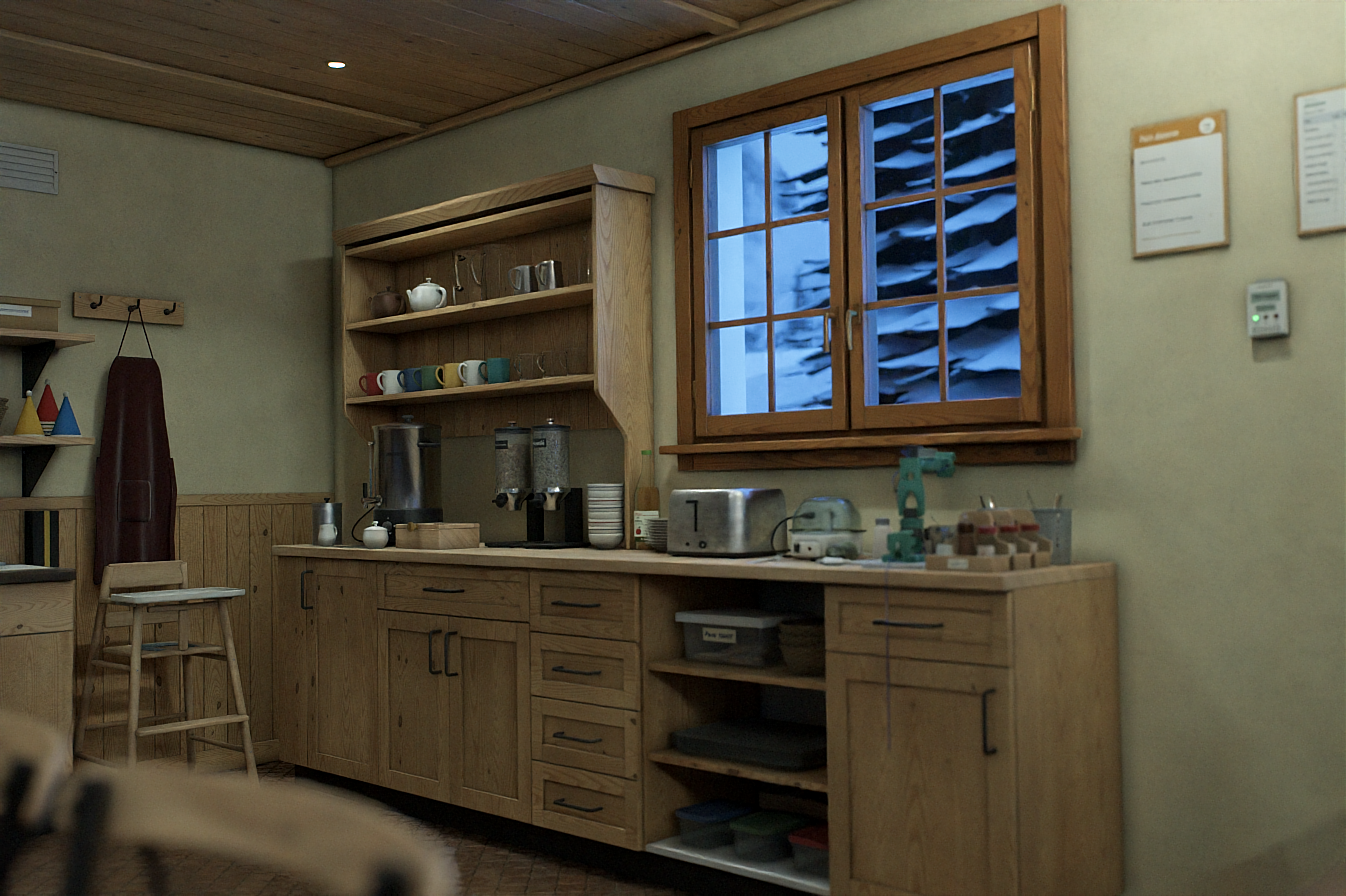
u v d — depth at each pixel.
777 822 3.529
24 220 4.787
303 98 4.783
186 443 5.203
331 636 4.732
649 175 4.390
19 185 4.772
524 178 4.831
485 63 4.441
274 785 1.093
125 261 5.050
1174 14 3.177
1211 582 3.100
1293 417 2.978
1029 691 2.929
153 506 5.050
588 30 4.134
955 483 3.576
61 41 4.166
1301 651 2.960
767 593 4.009
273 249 5.503
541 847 4.025
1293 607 2.973
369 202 5.517
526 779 3.975
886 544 3.469
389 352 5.328
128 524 4.969
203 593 4.653
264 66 4.439
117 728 4.969
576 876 3.769
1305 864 2.949
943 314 3.589
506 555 4.016
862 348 3.747
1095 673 3.158
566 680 3.870
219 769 5.252
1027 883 2.896
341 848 1.000
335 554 4.660
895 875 3.079
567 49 4.312
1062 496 3.154
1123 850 3.235
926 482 3.638
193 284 5.245
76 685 4.868
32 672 4.247
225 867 3.910
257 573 5.401
